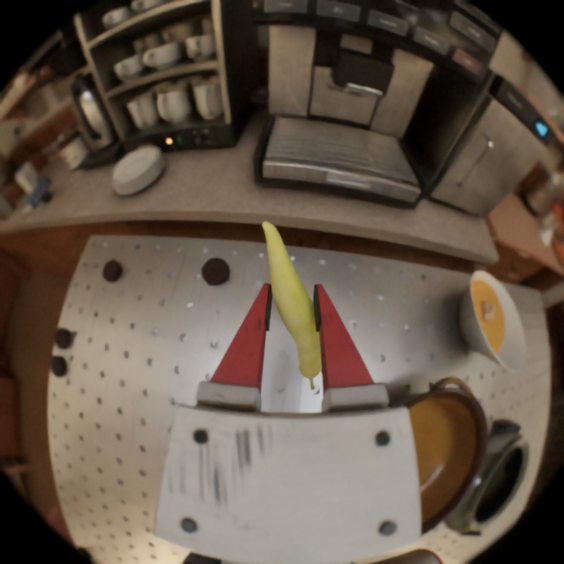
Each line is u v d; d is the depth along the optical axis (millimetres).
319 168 324
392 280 341
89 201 399
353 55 178
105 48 155
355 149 351
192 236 523
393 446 55
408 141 456
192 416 67
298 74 300
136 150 396
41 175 522
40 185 418
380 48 206
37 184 424
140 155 399
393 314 317
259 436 63
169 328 297
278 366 283
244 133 495
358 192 368
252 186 402
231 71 293
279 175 347
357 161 333
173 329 297
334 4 86
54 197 426
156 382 263
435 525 97
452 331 305
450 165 305
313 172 333
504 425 173
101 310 300
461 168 295
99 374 255
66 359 254
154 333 296
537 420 187
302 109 382
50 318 1094
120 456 201
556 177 290
